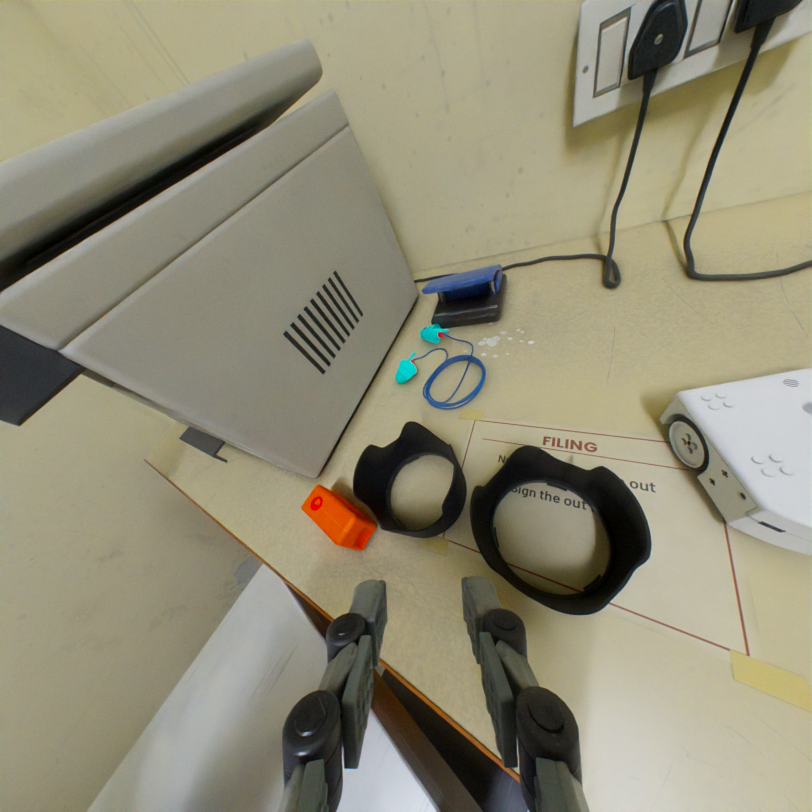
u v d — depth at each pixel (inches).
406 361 14.66
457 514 9.39
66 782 23.28
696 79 10.40
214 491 17.15
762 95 10.13
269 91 9.48
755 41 8.45
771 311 9.39
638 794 5.33
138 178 7.16
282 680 10.50
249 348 9.96
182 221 7.90
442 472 11.23
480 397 12.60
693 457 7.54
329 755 2.19
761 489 5.67
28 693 20.92
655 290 11.90
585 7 9.46
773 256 10.50
